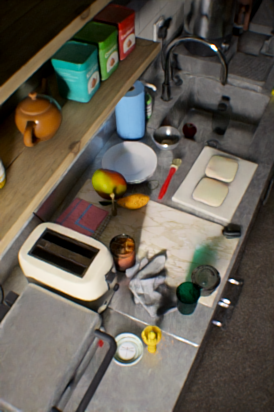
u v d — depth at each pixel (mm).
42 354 1088
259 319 2216
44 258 1285
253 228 2568
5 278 1377
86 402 1027
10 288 1365
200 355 1726
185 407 1961
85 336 1117
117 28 1198
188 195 1558
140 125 1708
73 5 908
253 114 2036
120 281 1372
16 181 1001
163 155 1706
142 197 1522
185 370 1193
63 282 1174
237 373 2050
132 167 1650
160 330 1155
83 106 1160
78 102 1171
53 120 1032
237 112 2070
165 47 2003
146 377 1184
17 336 1119
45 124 1023
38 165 1030
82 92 1139
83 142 1096
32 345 1104
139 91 1600
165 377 1183
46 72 1245
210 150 1694
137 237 1469
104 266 1199
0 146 1075
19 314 1158
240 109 2049
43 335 1120
